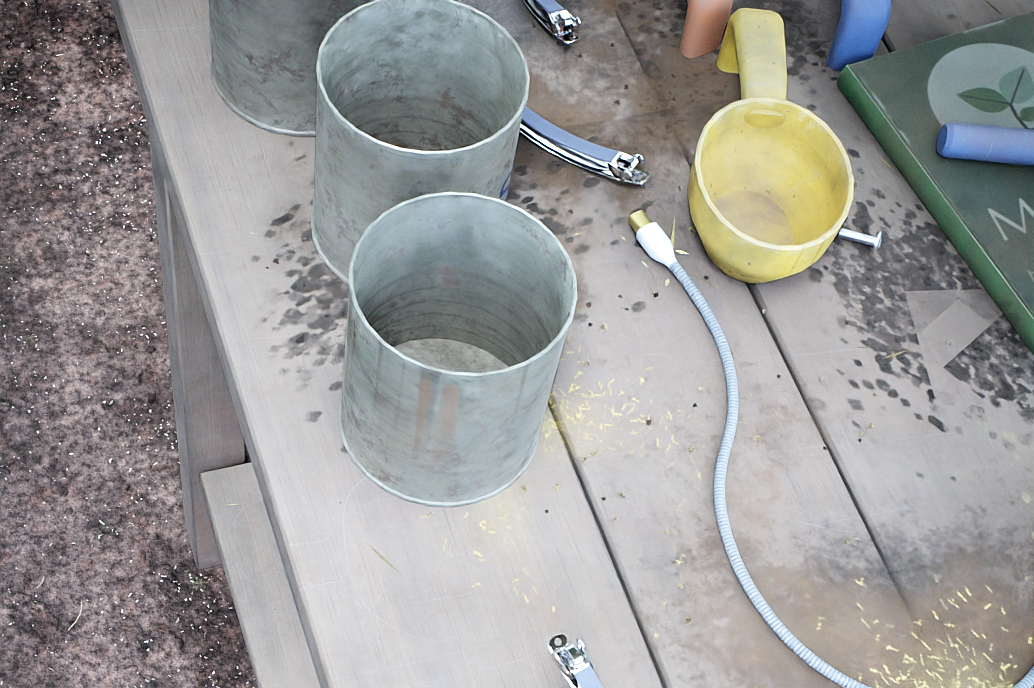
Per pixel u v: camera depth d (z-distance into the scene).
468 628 0.754
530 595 0.765
